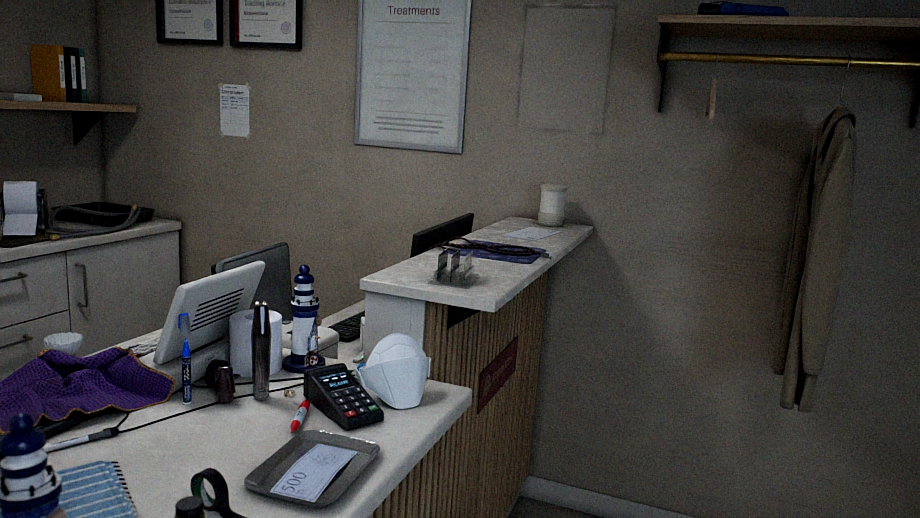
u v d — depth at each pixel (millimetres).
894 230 2023
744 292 2208
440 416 1251
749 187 2144
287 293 2616
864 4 1946
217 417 1189
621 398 2423
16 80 2669
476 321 1695
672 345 2323
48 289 2426
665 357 2339
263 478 1001
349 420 1168
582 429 2498
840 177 1605
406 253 2626
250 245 2887
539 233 2101
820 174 1793
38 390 1164
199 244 2985
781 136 2085
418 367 1294
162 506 924
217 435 1126
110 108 2798
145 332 2886
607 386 2433
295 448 1090
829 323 1681
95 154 3055
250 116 2767
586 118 2286
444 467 1629
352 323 2186
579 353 2448
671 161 2214
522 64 2330
